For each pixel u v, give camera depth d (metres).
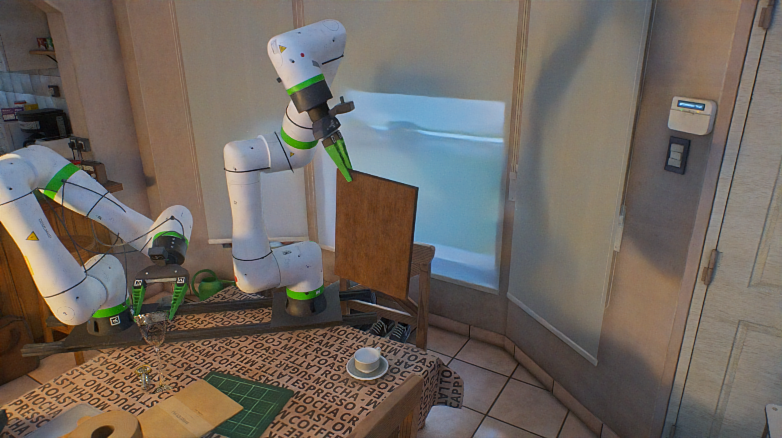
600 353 2.330
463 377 2.820
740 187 1.698
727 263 1.787
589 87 2.104
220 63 3.140
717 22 1.627
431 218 3.016
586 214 2.225
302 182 3.432
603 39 2.002
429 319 3.294
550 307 2.548
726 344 1.868
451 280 3.069
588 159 2.167
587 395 2.452
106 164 3.237
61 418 1.446
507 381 2.788
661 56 1.827
